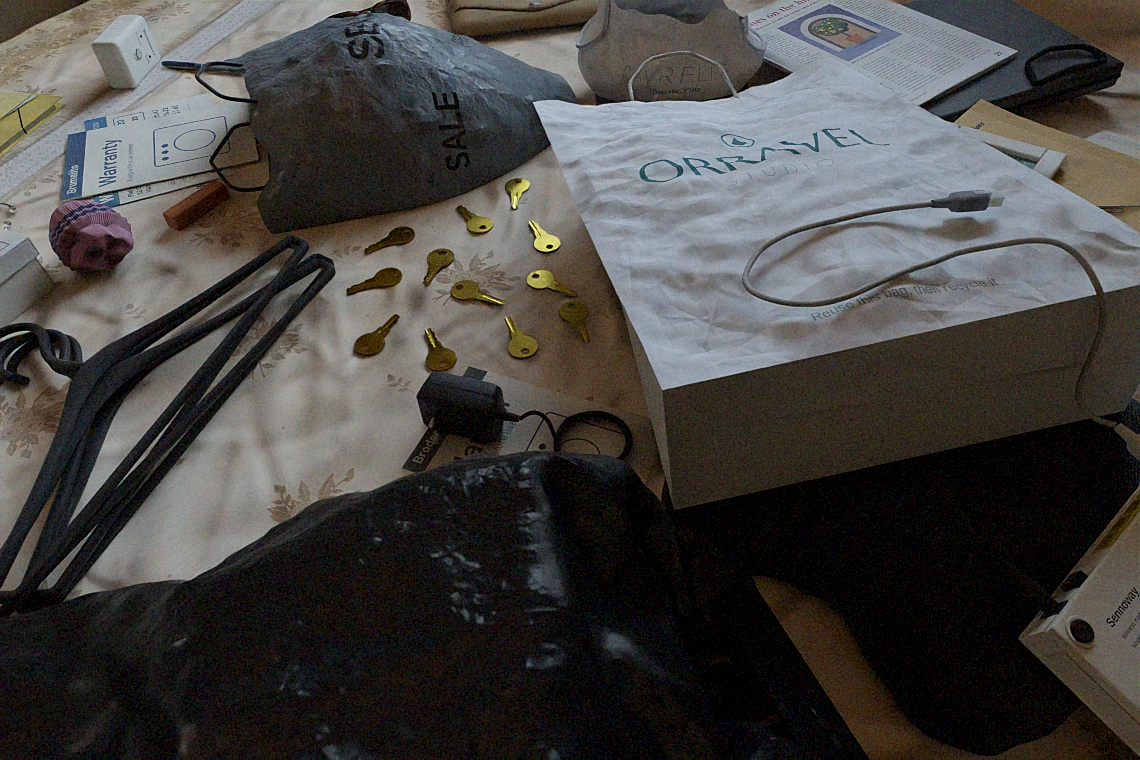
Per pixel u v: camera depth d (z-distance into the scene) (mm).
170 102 985
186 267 766
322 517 356
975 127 836
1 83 1033
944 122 626
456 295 725
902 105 663
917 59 928
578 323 696
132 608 347
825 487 543
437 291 734
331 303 726
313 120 777
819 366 463
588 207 605
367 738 271
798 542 515
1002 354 482
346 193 793
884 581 488
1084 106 928
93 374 631
